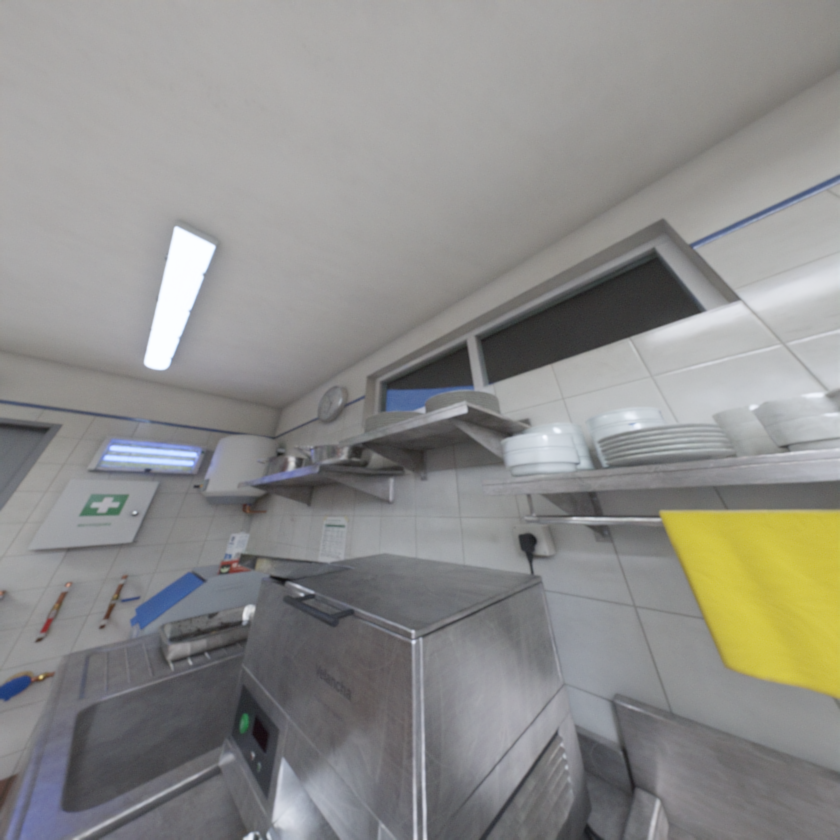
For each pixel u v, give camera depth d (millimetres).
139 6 515
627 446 372
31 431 1608
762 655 258
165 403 2019
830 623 242
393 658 324
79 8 516
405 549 965
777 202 603
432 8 524
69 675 794
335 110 656
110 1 510
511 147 732
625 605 538
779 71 612
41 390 1637
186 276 1026
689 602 484
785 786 356
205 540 1876
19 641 1292
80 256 1013
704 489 521
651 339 673
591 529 567
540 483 425
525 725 377
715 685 436
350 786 304
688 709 445
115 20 529
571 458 457
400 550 979
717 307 659
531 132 703
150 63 581
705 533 309
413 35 554
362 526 1170
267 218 896
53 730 593
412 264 1079
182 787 471
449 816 270
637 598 530
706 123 694
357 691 341
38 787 470
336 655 387
